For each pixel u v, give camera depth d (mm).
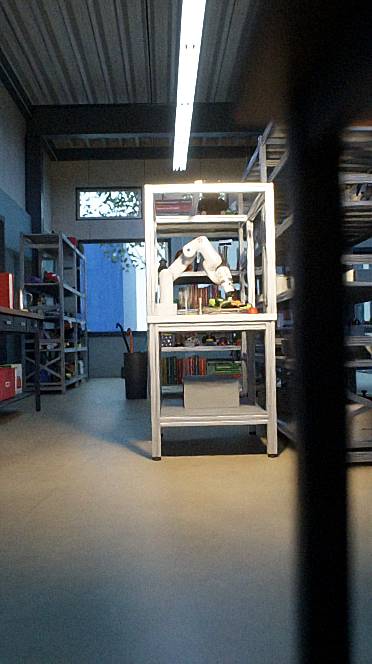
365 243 11071
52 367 7906
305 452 473
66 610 1400
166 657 1179
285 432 3458
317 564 472
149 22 6552
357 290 3193
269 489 2511
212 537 1913
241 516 2136
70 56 7585
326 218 475
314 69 439
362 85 348
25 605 1429
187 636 1265
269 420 3184
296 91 479
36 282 7580
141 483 2670
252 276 3994
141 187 11015
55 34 7017
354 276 2912
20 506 2321
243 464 3030
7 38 7073
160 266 6915
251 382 3981
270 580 1555
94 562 1712
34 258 8852
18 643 1243
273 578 1568
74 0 6315
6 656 1189
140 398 6588
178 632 1284
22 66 7834
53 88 8537
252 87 470
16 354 7796
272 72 443
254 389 3970
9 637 1269
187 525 2045
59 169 10926
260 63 428
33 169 8866
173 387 6531
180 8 6487
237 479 2707
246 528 1997
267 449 3217
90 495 2475
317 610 472
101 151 10852
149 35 6842
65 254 9128
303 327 474
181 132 8661
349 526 473
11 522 2111
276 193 4212
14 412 5533
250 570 1628
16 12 6395
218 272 3561
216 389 3469
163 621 1337
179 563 1693
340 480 473
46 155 10465
